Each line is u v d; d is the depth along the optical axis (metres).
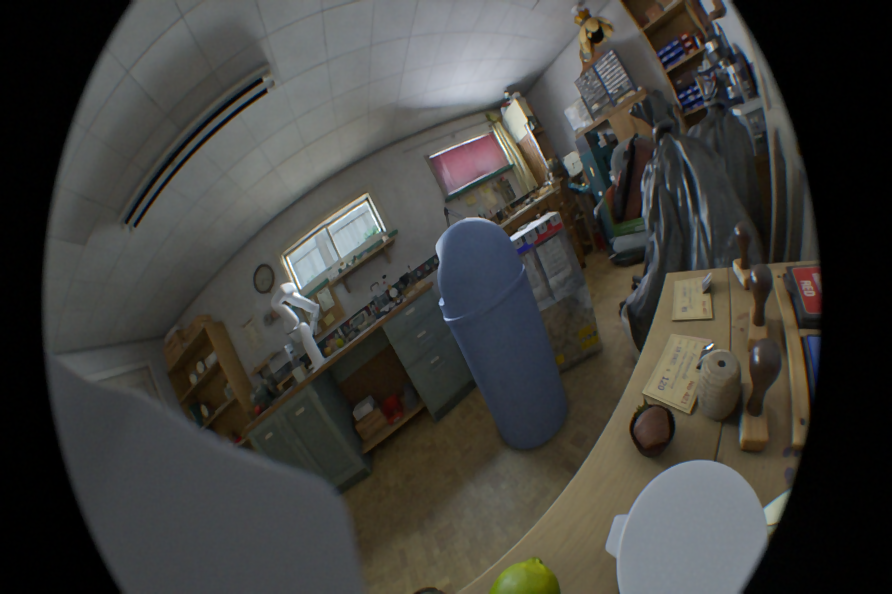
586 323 1.138
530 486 0.793
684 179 0.242
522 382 0.884
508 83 2.054
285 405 1.334
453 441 1.392
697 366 0.117
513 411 0.938
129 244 0.457
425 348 1.651
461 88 1.816
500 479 0.928
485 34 1.177
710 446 0.065
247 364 1.707
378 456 1.706
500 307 0.834
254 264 1.739
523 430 0.950
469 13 0.931
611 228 1.636
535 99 2.392
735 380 0.055
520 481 0.849
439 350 1.684
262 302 1.772
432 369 1.667
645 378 0.175
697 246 0.240
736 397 0.054
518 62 1.686
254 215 1.508
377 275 2.122
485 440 1.229
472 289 0.836
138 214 0.428
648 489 0.057
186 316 1.442
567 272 1.296
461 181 2.339
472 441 1.288
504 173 2.576
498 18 1.030
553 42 1.439
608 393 0.873
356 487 1.455
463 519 0.840
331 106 1.179
